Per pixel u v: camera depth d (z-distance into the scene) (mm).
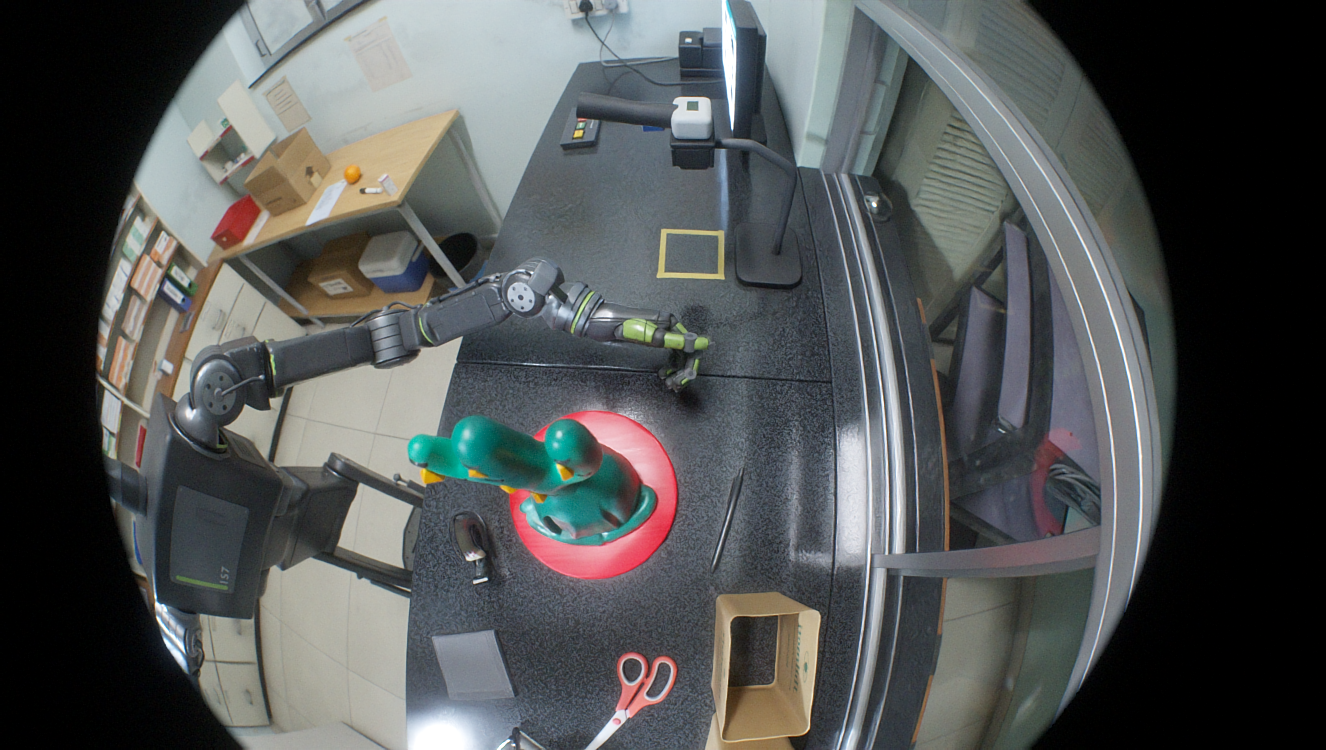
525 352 628
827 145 655
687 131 415
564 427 269
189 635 190
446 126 1151
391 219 1796
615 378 593
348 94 1046
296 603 1338
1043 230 162
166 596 167
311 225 1076
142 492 185
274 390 405
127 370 652
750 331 598
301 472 636
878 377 538
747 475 517
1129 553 59
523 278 464
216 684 642
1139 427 76
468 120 1263
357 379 1797
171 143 659
